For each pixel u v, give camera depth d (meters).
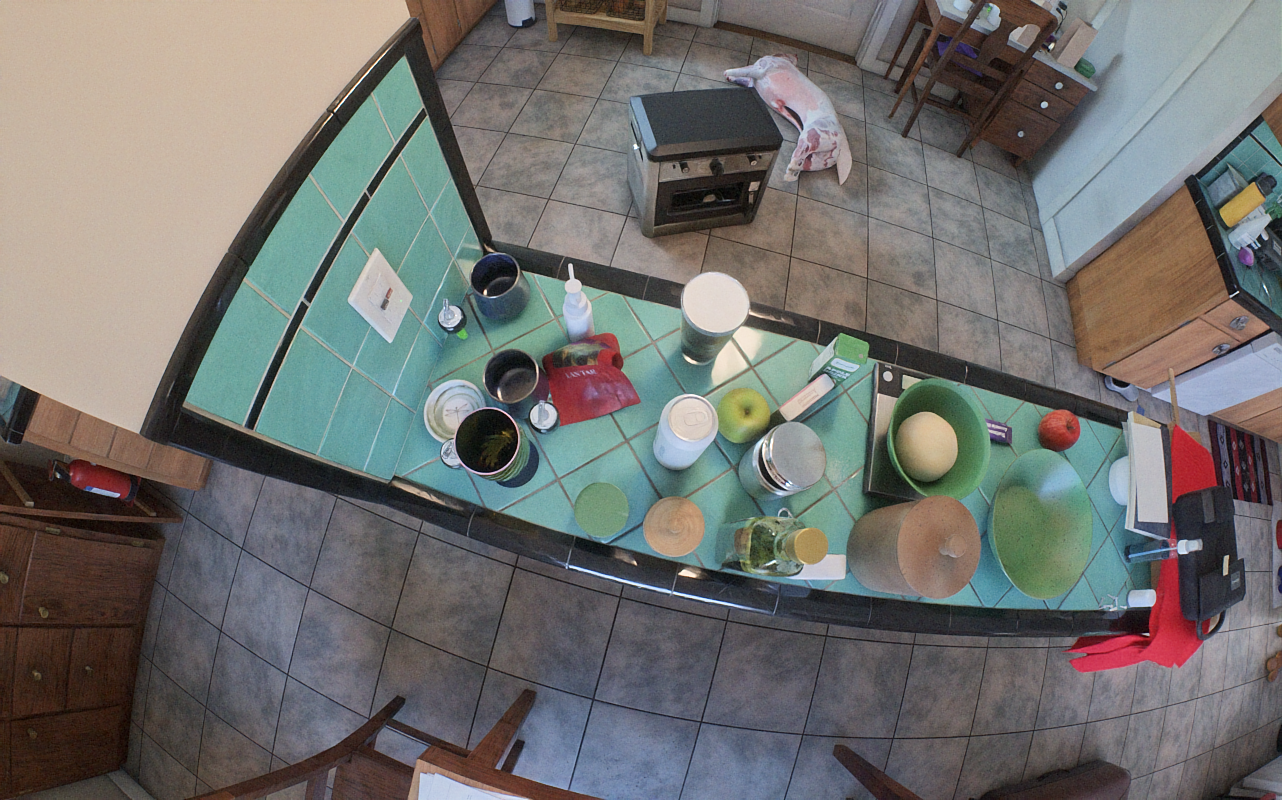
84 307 0.175
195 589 1.216
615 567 0.606
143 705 0.961
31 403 0.608
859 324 1.828
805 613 0.592
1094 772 0.987
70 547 0.798
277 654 1.182
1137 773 1.015
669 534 0.586
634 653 1.323
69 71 0.123
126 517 1.034
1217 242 1.061
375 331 0.527
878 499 0.666
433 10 1.972
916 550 0.492
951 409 0.661
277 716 1.087
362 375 0.520
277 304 0.357
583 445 0.677
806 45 2.591
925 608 0.597
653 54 2.438
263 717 1.074
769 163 1.648
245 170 0.289
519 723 0.973
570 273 0.616
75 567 0.807
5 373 0.122
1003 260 2.033
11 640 0.492
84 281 0.173
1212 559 0.511
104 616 0.894
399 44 0.407
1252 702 1.027
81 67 0.130
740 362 0.742
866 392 0.734
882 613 0.592
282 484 1.429
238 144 0.274
